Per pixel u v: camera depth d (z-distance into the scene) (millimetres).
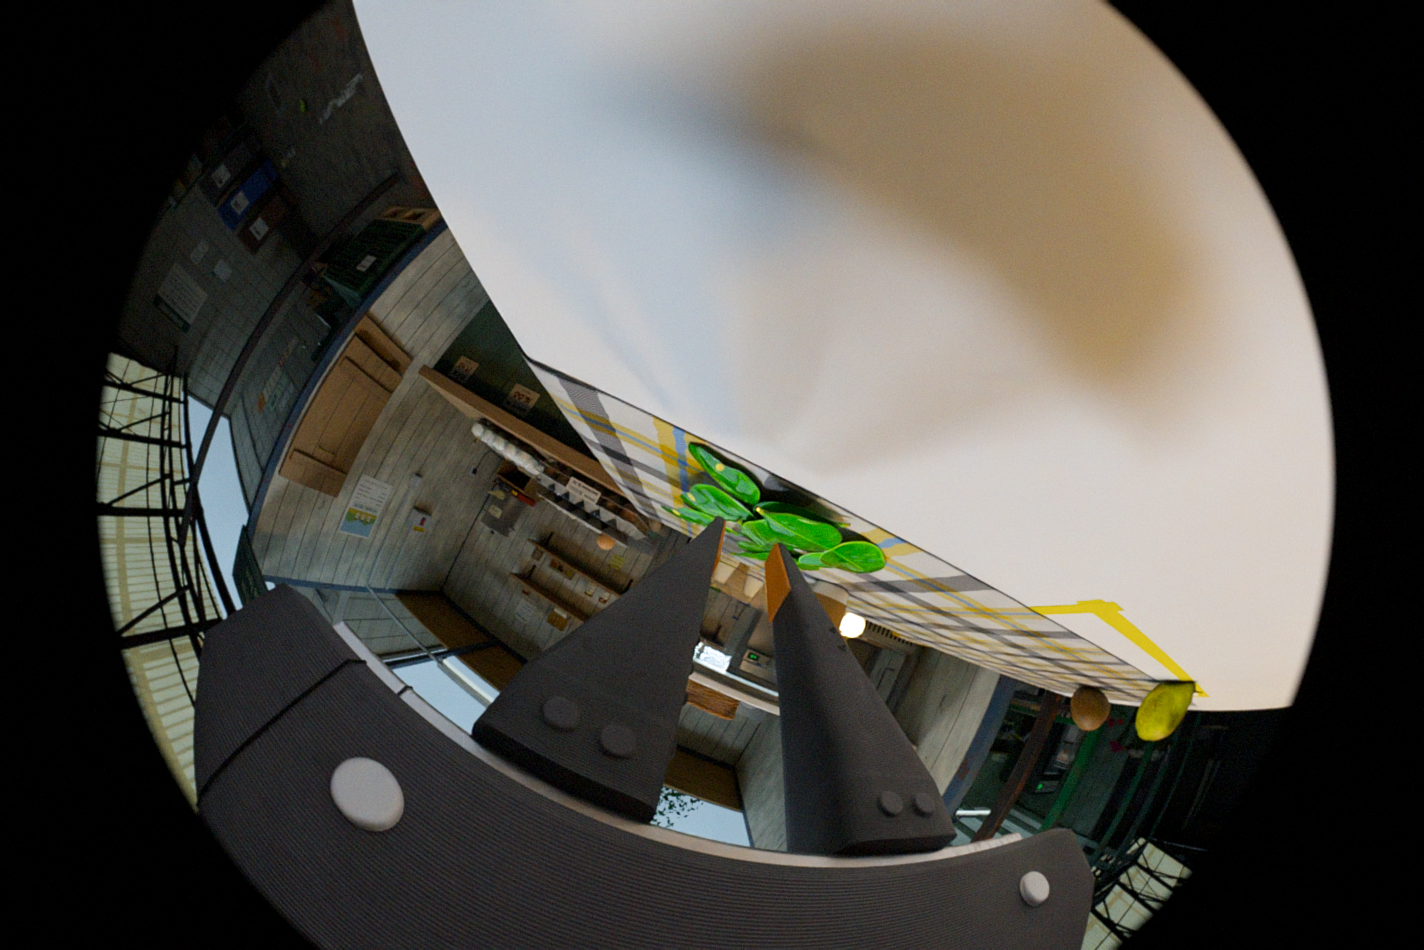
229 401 1499
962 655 519
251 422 1604
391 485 1589
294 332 1980
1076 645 174
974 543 135
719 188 55
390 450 1500
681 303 95
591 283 102
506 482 2424
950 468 101
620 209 69
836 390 99
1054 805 526
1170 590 59
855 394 96
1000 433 75
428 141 50
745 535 243
